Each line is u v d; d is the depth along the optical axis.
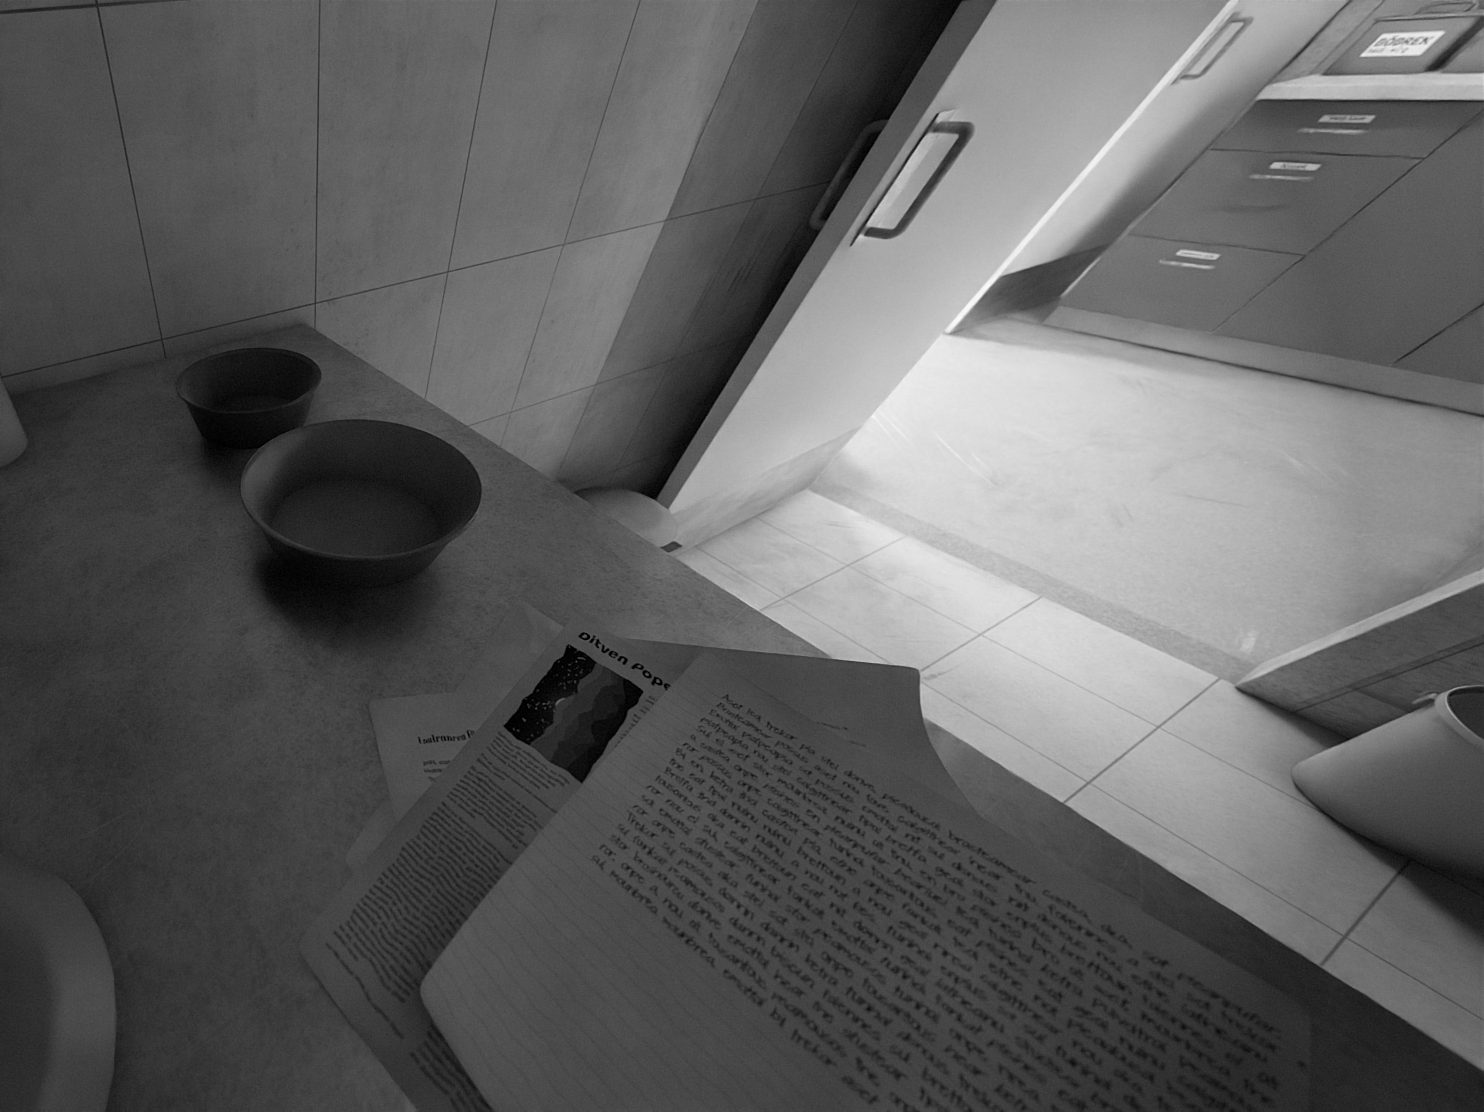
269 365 0.617
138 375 0.716
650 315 1.121
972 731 1.202
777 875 0.244
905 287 1.170
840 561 1.596
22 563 0.452
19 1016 0.211
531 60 0.696
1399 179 1.823
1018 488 1.763
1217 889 0.963
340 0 0.577
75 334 0.687
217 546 0.448
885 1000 0.211
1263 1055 0.194
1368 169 1.850
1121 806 1.071
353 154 0.682
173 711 0.335
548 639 0.346
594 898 0.243
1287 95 1.913
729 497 1.534
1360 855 0.982
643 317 1.116
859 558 1.598
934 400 2.179
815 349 1.169
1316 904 0.937
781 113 0.917
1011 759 1.152
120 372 0.728
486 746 0.300
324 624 0.377
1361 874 0.962
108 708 0.341
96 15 0.510
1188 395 2.063
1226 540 1.537
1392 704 1.076
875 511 1.738
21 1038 0.206
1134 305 2.323
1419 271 1.832
